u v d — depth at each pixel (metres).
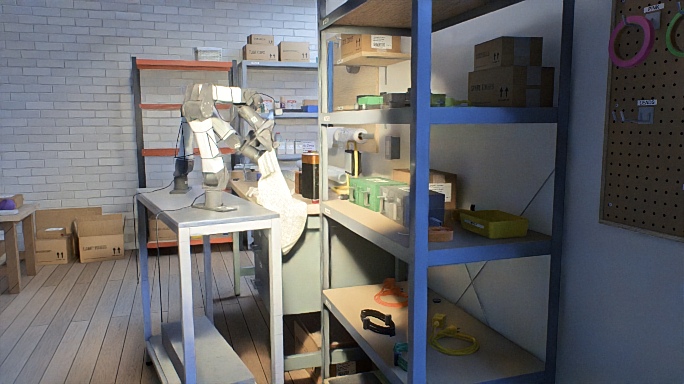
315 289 2.304
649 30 1.068
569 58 1.365
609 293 1.309
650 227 1.161
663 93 1.115
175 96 5.029
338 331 2.510
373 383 2.086
